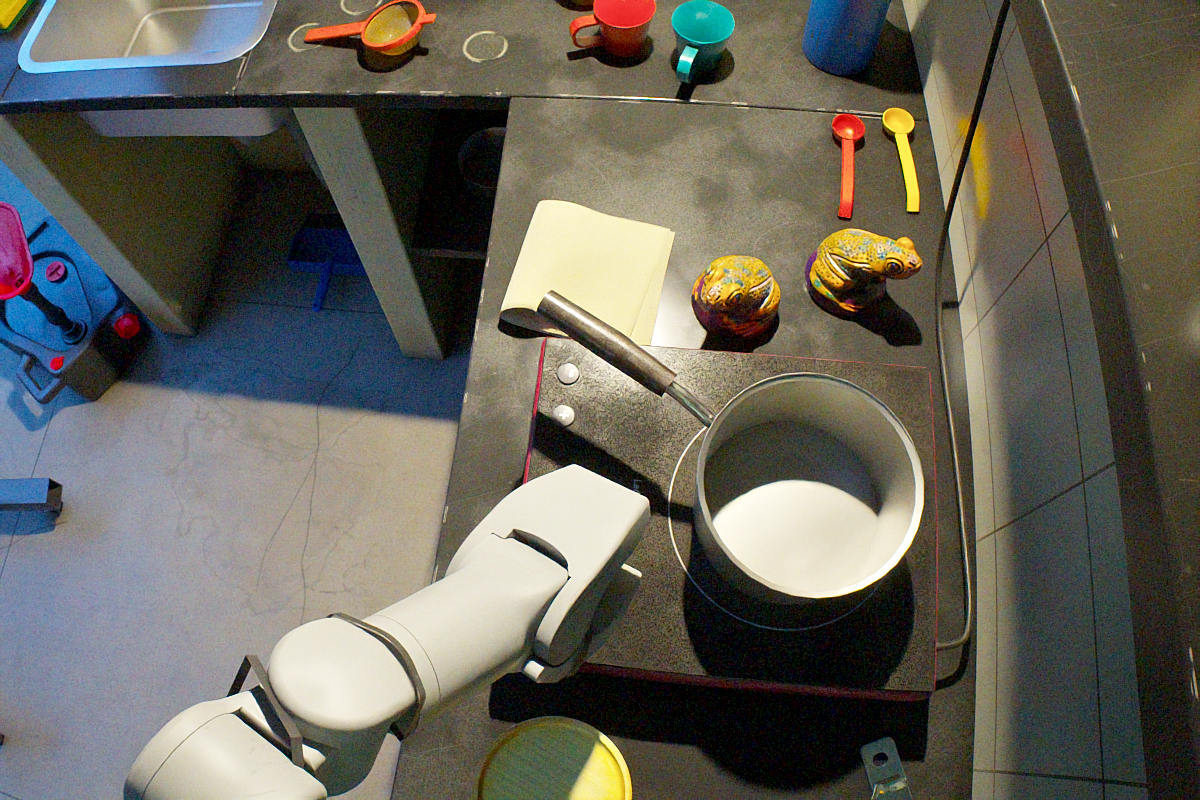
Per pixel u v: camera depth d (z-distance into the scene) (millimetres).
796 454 656
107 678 1611
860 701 608
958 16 746
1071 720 438
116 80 1146
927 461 629
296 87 1059
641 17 959
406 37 992
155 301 1806
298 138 1818
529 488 521
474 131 1517
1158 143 221
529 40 1014
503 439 788
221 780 314
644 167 894
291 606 1610
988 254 676
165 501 1771
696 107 917
